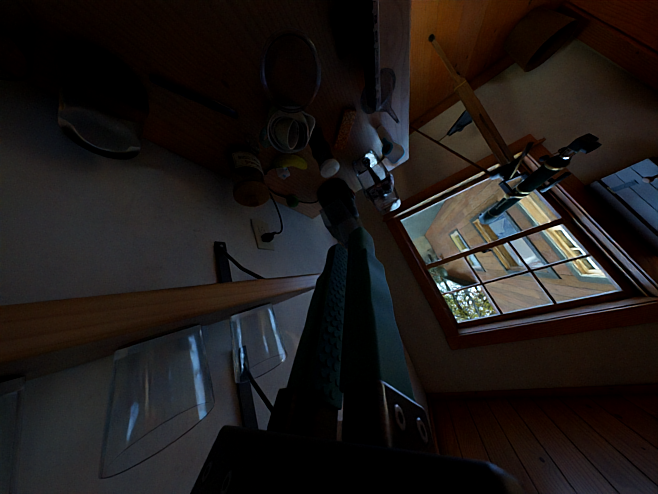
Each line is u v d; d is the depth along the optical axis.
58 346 0.085
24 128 0.226
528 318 1.208
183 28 0.248
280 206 0.731
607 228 1.032
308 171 0.611
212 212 0.420
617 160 1.051
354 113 0.449
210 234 0.388
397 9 0.305
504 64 1.366
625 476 0.683
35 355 0.081
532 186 0.925
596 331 1.025
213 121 0.368
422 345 1.461
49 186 0.222
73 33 0.223
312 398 0.054
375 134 0.557
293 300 0.528
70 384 0.175
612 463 0.727
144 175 0.326
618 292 1.063
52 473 0.151
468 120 1.198
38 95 0.252
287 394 0.053
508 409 1.094
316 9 0.273
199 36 0.259
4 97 0.224
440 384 1.372
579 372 1.041
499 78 1.384
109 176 0.280
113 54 0.248
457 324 1.442
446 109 1.549
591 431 0.850
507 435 0.960
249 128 0.407
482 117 1.022
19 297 0.173
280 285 0.240
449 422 1.149
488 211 1.250
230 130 0.396
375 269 0.081
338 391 0.059
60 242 0.210
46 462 0.151
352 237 0.111
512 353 1.190
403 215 1.714
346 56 0.342
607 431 0.829
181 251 0.321
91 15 0.216
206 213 0.404
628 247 0.988
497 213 1.196
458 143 1.481
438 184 1.511
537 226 1.240
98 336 0.096
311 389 0.053
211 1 0.235
